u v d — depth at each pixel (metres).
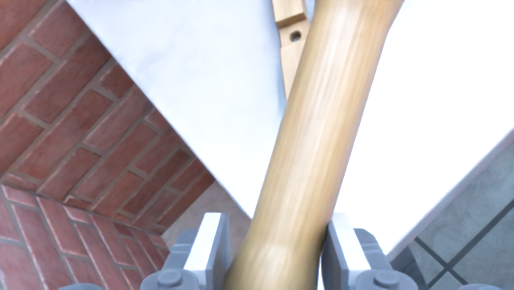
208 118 0.345
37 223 0.786
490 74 0.267
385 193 0.268
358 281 0.088
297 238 0.113
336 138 0.113
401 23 0.305
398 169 0.270
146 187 1.064
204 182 1.202
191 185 1.177
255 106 0.330
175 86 0.372
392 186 0.268
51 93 0.747
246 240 0.121
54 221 0.835
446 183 0.256
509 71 0.263
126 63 0.408
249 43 0.355
